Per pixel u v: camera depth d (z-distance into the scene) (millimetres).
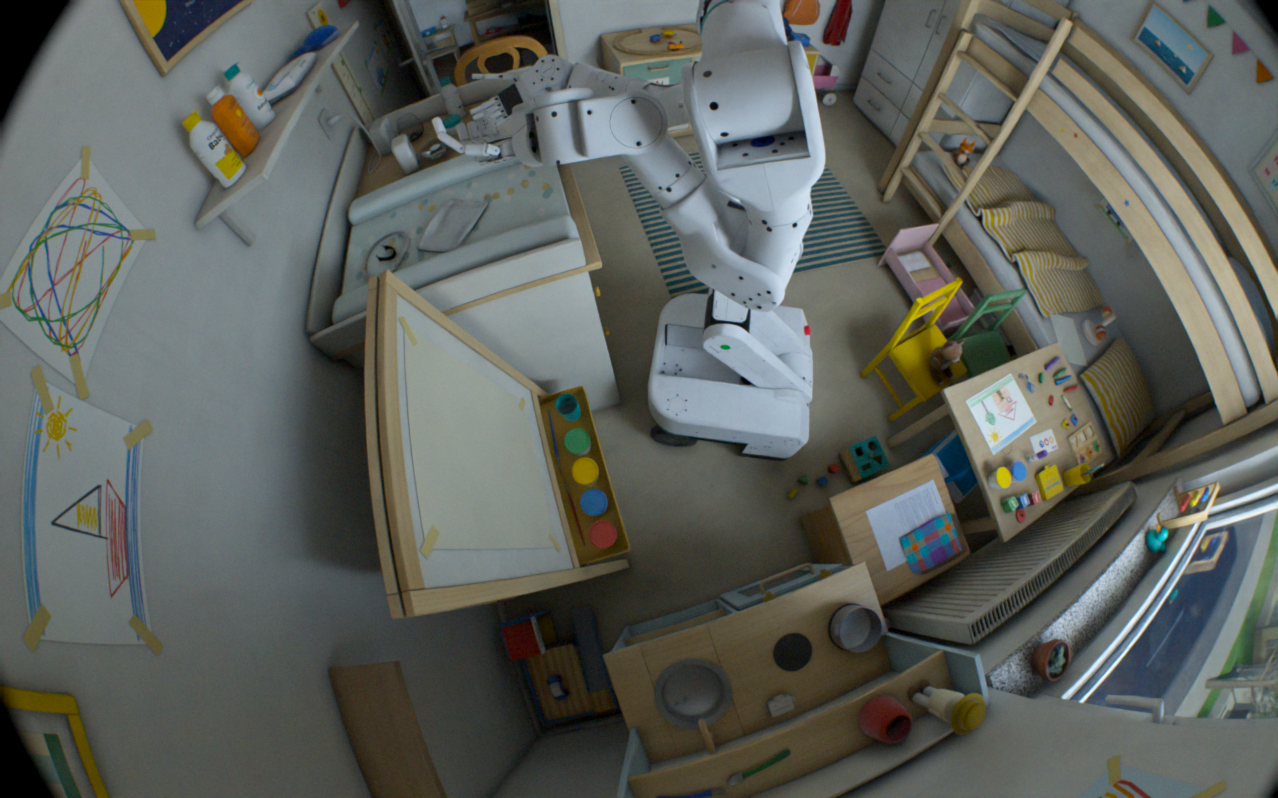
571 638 1487
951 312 1865
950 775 443
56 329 136
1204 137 561
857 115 2620
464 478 755
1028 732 423
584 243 964
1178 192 592
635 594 1548
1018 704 516
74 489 158
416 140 1164
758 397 1413
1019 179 1880
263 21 470
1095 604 660
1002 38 1023
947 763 479
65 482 144
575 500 1244
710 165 428
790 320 1516
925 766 505
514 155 519
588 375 1477
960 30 1158
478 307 955
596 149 449
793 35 1891
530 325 1097
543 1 2764
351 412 930
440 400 763
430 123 1199
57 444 137
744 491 1683
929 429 1766
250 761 276
